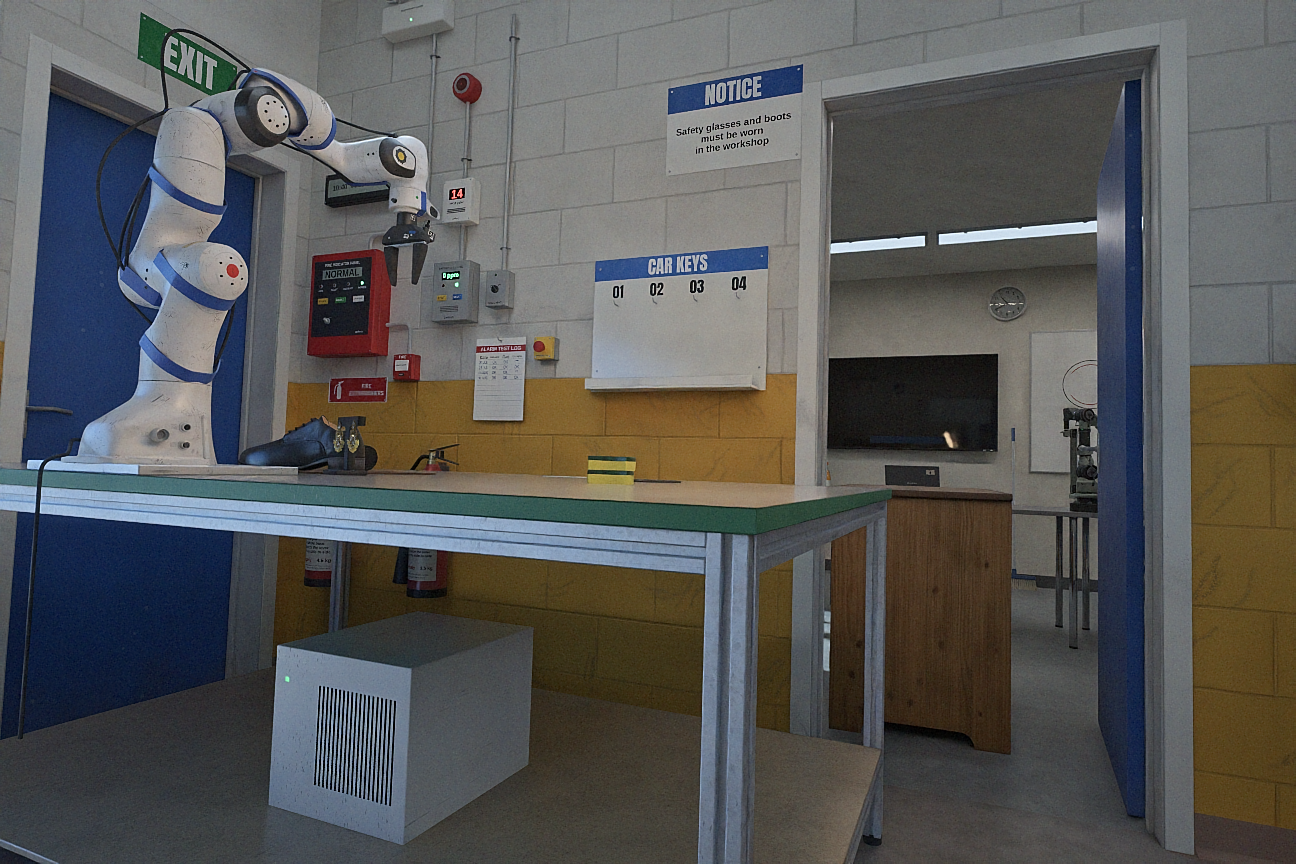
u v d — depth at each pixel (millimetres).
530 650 1655
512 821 1388
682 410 2404
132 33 2435
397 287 2896
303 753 1394
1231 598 1817
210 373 1323
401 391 2857
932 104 2260
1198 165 1899
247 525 1009
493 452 2676
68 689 2418
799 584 2219
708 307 2378
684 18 2488
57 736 1729
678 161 2462
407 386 2847
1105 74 2063
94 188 2479
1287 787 1754
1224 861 1781
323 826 1347
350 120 3047
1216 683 1818
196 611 2823
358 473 1511
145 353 1266
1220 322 1860
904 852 1781
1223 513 1834
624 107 2556
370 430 2905
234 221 2959
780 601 2244
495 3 2797
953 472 6499
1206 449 1855
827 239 2334
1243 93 1871
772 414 2289
